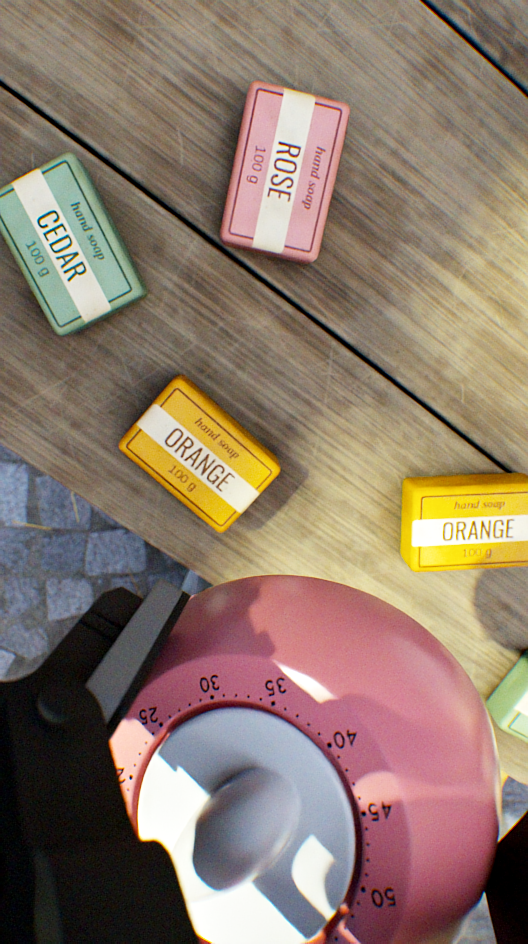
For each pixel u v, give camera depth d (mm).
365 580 382
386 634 110
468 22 309
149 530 369
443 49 311
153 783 105
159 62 308
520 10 308
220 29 306
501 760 419
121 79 310
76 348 342
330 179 299
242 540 373
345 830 93
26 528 1184
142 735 107
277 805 91
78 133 315
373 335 346
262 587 120
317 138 294
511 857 112
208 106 314
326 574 380
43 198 296
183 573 1217
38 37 303
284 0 303
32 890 50
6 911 53
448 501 341
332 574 380
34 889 50
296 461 362
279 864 95
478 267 339
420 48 311
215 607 117
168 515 367
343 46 310
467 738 104
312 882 93
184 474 332
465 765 100
